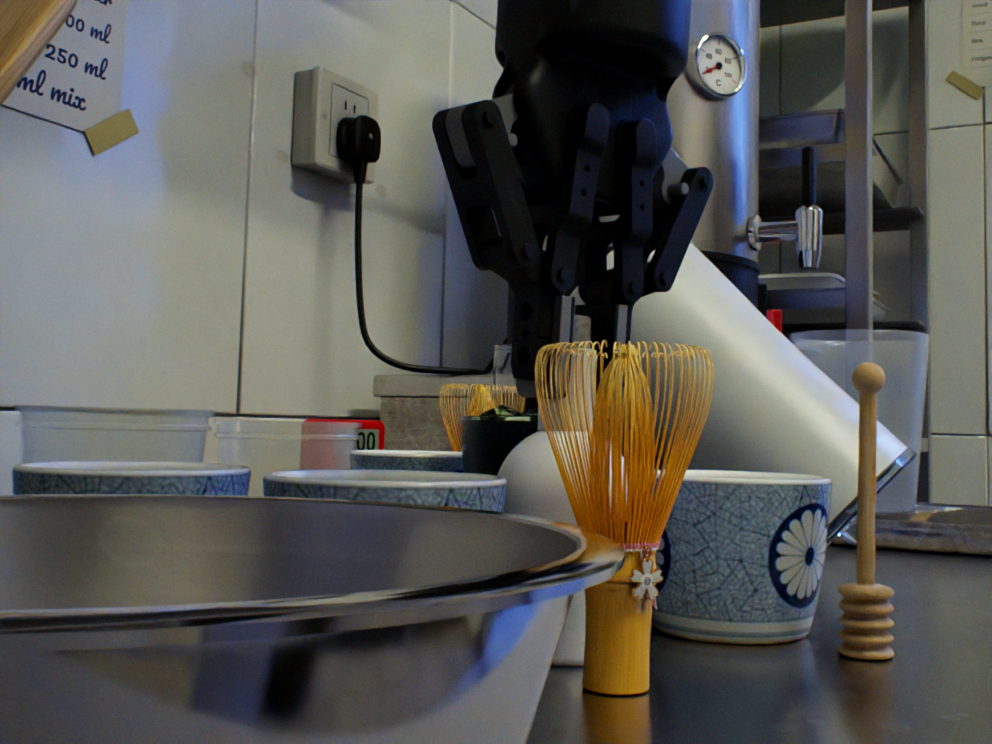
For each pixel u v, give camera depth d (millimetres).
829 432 550
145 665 102
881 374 415
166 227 802
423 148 1117
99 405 745
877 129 1659
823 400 562
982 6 1602
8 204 685
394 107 1071
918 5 1595
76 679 100
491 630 130
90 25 743
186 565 238
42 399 705
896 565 696
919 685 364
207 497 244
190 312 822
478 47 1219
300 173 941
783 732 303
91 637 94
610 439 348
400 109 1080
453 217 1165
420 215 1109
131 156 774
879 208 1535
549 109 388
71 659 99
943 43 1624
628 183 410
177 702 104
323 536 239
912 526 778
